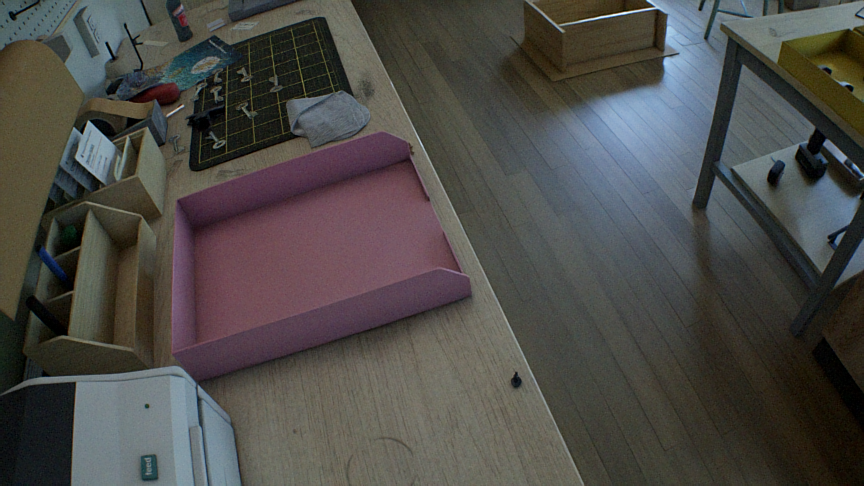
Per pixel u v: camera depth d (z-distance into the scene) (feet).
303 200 2.465
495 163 6.926
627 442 4.388
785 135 6.680
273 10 4.090
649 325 5.120
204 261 2.295
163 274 2.308
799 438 4.038
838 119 3.360
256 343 1.842
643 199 6.214
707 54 8.187
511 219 6.267
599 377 4.846
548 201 6.380
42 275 1.926
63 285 2.085
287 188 2.452
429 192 2.425
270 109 3.044
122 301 2.210
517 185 6.618
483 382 1.796
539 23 8.205
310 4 4.041
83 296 1.919
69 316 1.937
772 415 4.252
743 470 3.985
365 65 3.239
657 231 5.874
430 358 1.883
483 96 7.935
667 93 7.537
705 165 5.578
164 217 2.568
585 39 7.972
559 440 1.624
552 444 1.619
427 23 9.754
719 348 4.819
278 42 3.632
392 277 2.109
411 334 1.957
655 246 5.742
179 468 1.282
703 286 5.311
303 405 1.815
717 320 5.023
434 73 8.523
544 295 5.529
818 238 4.524
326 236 2.297
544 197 6.431
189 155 2.889
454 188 6.718
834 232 4.336
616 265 5.652
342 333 1.946
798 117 6.913
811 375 4.410
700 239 5.715
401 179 2.470
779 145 6.561
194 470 1.310
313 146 2.751
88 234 2.117
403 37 9.490
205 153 2.857
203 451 1.357
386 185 2.456
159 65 3.785
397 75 8.625
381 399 1.800
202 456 1.341
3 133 1.642
